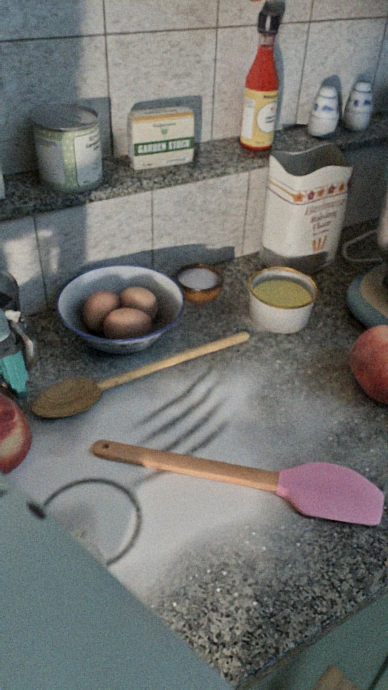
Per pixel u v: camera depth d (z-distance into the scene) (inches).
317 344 30.16
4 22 24.43
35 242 27.78
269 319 29.96
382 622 30.45
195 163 30.91
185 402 26.29
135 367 27.75
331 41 33.97
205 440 24.75
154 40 28.29
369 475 24.07
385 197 28.24
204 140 33.09
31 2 24.55
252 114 31.41
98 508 21.84
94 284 29.63
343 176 31.79
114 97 28.82
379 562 21.14
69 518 21.45
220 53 30.58
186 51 29.50
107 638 3.47
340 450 24.95
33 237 27.57
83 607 3.55
